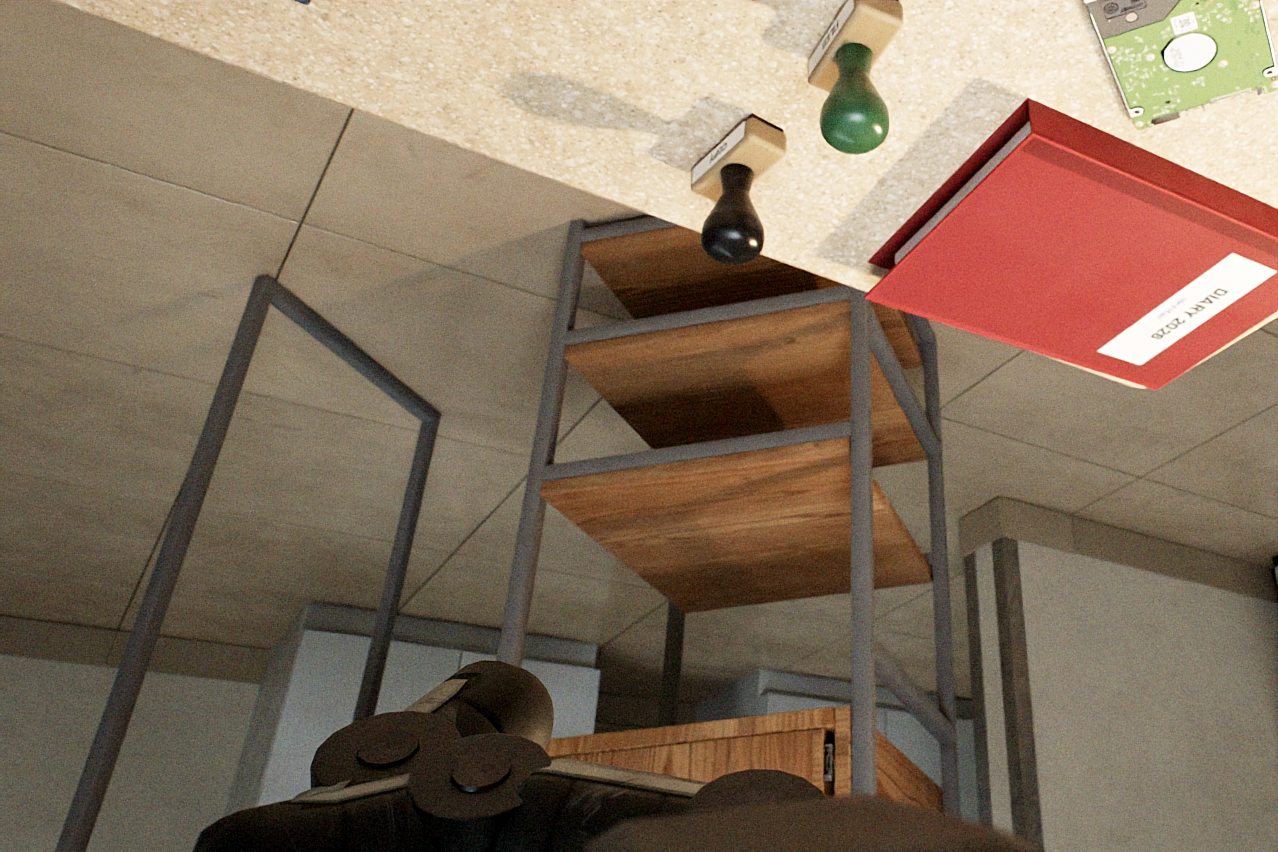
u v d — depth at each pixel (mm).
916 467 2626
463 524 2748
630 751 1339
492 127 541
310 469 2477
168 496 2546
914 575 1878
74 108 1574
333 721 2947
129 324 1999
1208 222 593
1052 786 2462
